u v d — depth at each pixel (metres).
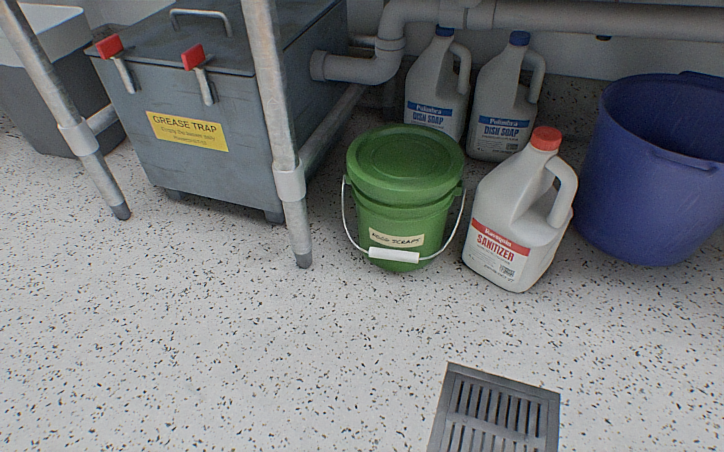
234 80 0.684
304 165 0.710
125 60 0.733
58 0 1.262
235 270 0.851
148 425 0.641
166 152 0.870
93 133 0.832
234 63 0.683
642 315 0.748
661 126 0.877
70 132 0.784
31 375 0.704
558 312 0.759
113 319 0.778
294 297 0.801
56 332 0.761
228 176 0.856
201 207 0.988
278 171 0.665
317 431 0.629
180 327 0.762
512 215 0.682
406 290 0.803
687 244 0.769
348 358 0.710
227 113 0.739
